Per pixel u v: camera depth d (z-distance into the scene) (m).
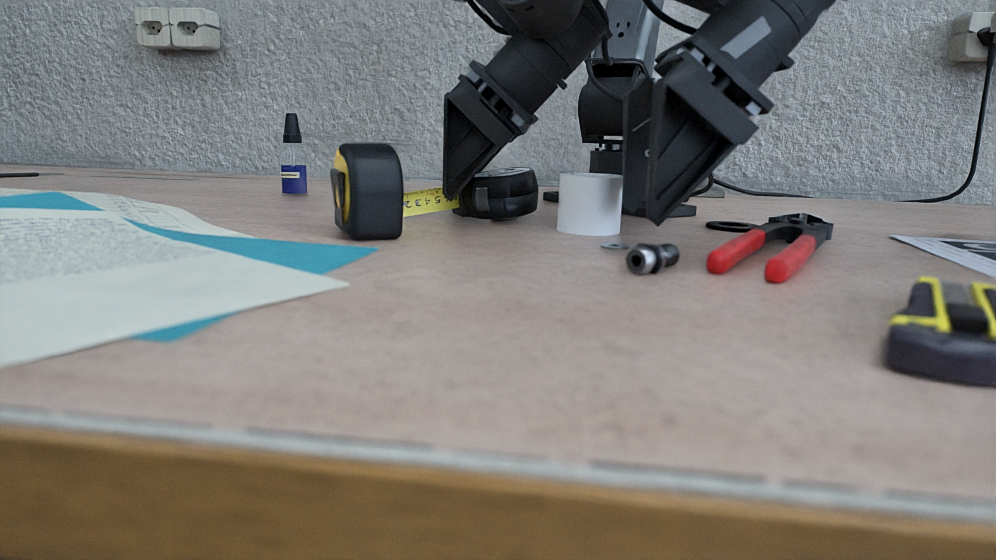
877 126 0.978
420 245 0.473
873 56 0.957
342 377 0.221
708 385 0.224
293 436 0.178
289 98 1.098
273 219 0.580
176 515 0.174
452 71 1.049
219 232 0.499
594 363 0.242
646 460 0.171
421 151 1.087
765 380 0.230
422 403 0.202
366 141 1.096
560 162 1.058
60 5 1.118
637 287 0.364
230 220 0.566
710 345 0.267
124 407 0.193
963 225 0.687
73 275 0.341
